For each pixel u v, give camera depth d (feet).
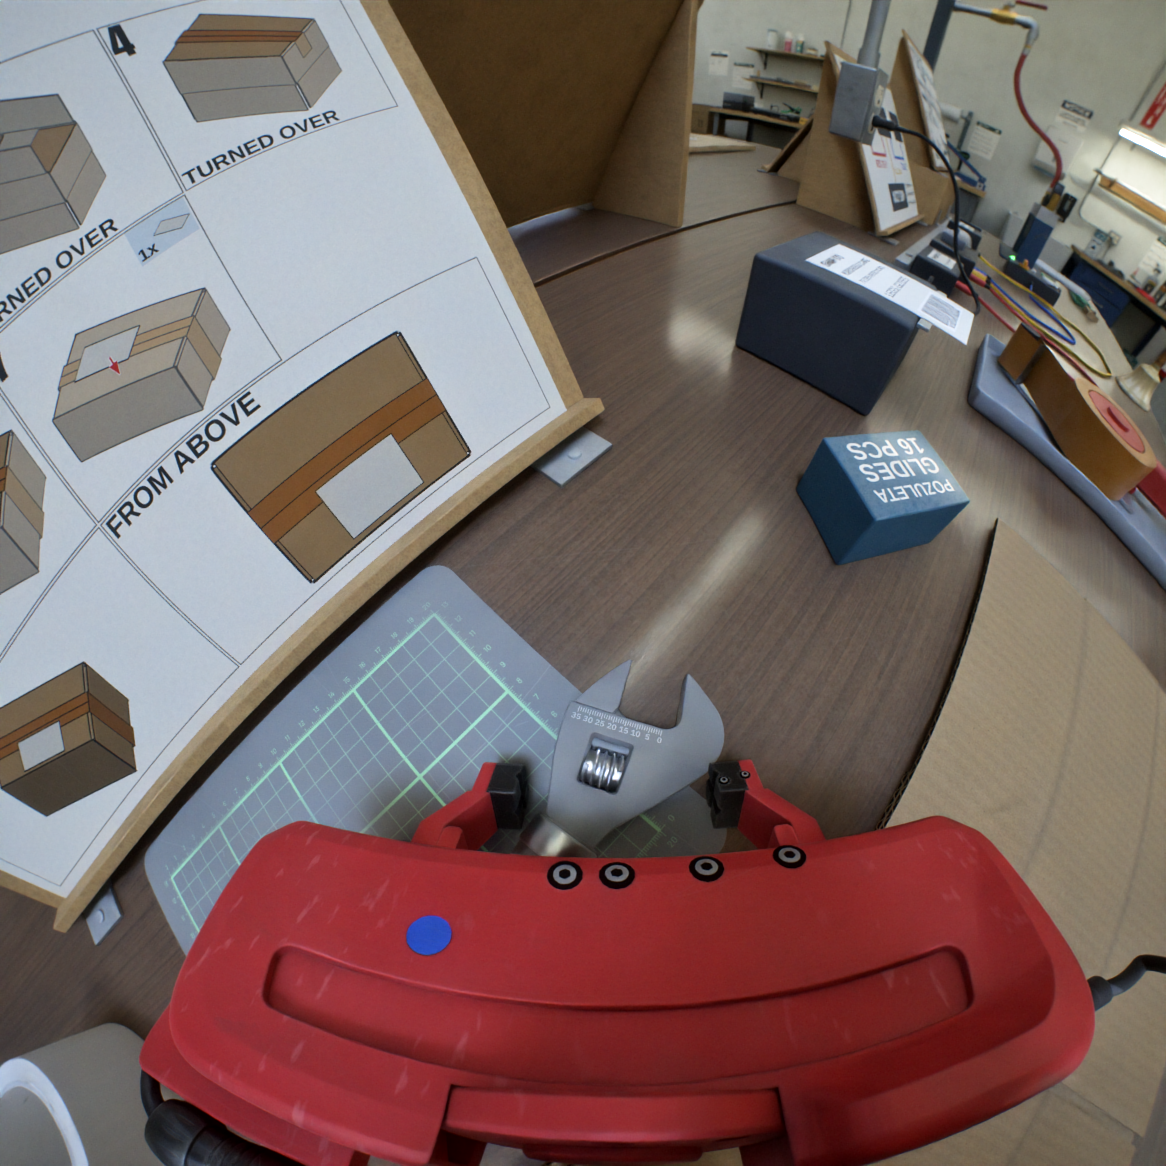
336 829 0.312
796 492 0.700
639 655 0.574
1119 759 0.385
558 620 0.602
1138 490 0.714
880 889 0.226
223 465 0.428
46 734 0.297
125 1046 0.204
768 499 0.693
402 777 0.494
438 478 0.634
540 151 1.071
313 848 0.283
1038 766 0.419
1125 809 0.340
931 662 0.542
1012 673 0.495
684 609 0.603
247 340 0.395
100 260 0.223
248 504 0.464
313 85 0.277
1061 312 1.475
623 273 1.132
